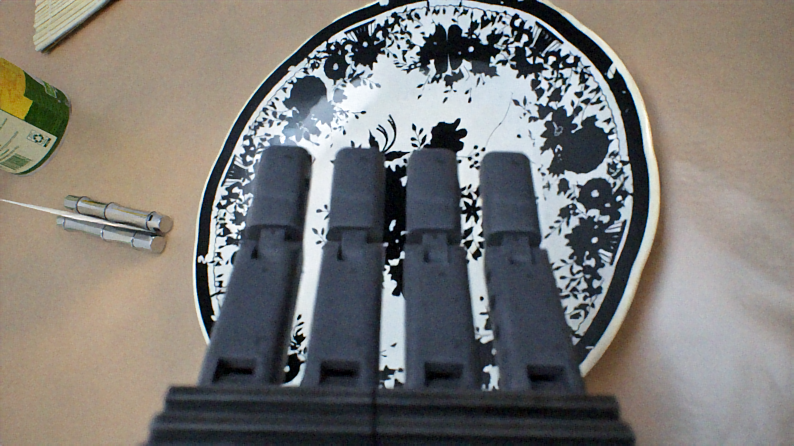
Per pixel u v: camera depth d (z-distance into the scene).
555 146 0.316
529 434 0.100
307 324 0.349
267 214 0.166
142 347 0.410
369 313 0.142
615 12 0.342
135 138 0.478
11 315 0.475
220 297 0.365
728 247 0.283
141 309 0.421
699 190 0.296
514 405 0.106
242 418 0.101
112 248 0.451
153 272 0.427
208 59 0.470
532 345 0.136
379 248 0.162
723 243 0.284
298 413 0.105
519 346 0.135
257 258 0.160
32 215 0.502
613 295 0.272
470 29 0.352
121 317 0.427
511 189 0.174
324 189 0.377
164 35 0.501
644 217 0.276
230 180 0.390
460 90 0.357
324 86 0.388
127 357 0.413
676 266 0.290
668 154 0.307
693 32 0.320
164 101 0.477
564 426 0.102
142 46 0.509
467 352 0.134
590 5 0.350
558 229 0.302
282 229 0.166
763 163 0.288
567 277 0.289
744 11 0.313
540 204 0.316
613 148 0.295
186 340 0.397
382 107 0.378
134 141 0.477
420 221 0.166
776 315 0.267
